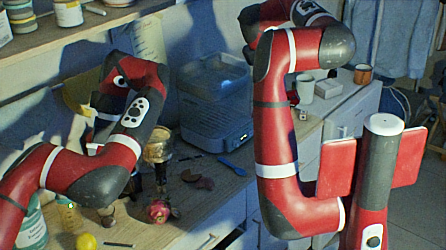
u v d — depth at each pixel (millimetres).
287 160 1117
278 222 1143
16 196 1021
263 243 2011
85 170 1063
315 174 2195
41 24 1347
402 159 1095
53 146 1089
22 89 1436
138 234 1507
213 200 1634
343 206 1152
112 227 1535
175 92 1971
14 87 1414
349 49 1082
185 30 1893
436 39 2755
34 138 1526
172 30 1837
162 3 1486
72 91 1500
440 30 2708
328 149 1033
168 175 1755
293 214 1132
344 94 2244
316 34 1077
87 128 1679
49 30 1306
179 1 1800
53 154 1067
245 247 1770
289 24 2474
